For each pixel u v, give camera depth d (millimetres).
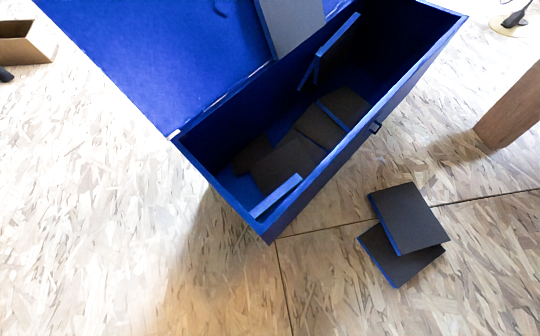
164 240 413
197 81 295
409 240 382
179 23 257
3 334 355
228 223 427
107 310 364
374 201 416
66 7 203
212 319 355
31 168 490
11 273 394
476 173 470
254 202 441
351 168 479
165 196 455
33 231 426
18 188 468
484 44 665
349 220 426
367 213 432
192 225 426
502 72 609
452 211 432
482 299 365
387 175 470
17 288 383
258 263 393
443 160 485
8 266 399
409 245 379
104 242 414
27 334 354
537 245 403
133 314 360
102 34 222
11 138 528
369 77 559
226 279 381
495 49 653
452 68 622
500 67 618
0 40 588
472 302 363
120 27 228
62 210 444
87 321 358
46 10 197
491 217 426
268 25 312
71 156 503
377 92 537
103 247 409
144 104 266
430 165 480
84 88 605
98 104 578
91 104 578
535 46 652
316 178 275
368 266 388
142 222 430
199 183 467
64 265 397
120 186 467
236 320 354
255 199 444
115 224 429
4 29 642
